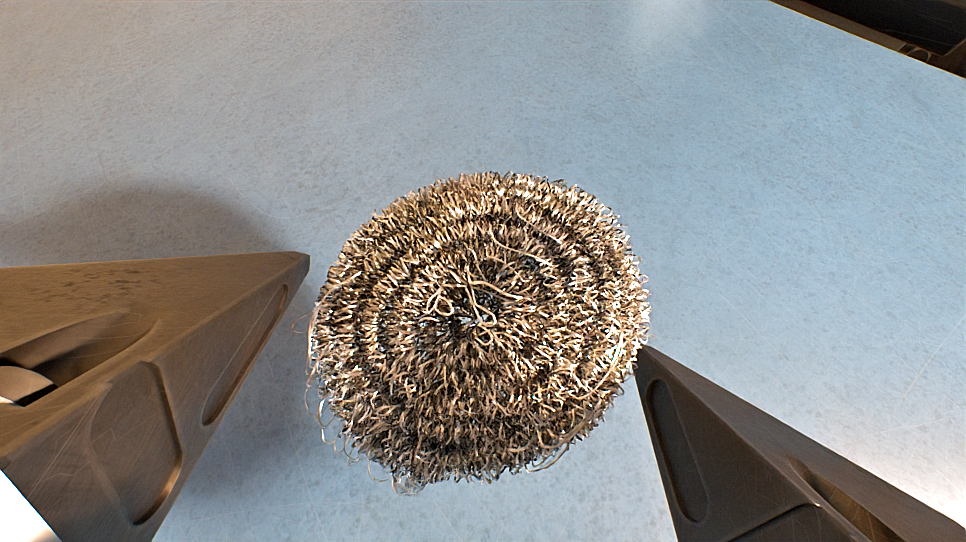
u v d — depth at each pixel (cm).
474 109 23.9
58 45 26.6
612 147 22.5
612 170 21.7
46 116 23.6
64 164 21.9
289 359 17.0
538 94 24.5
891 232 19.9
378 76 25.3
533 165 21.9
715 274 18.8
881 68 25.5
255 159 22.1
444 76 25.3
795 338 17.4
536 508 14.5
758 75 25.3
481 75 25.3
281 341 17.3
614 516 14.4
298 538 14.1
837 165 21.9
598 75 25.3
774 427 7.6
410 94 24.5
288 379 16.6
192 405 5.3
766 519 6.0
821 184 21.3
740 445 6.7
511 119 23.5
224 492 14.7
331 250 19.4
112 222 20.2
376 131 23.1
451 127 23.2
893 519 5.7
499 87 24.8
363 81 25.1
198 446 5.9
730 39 26.9
